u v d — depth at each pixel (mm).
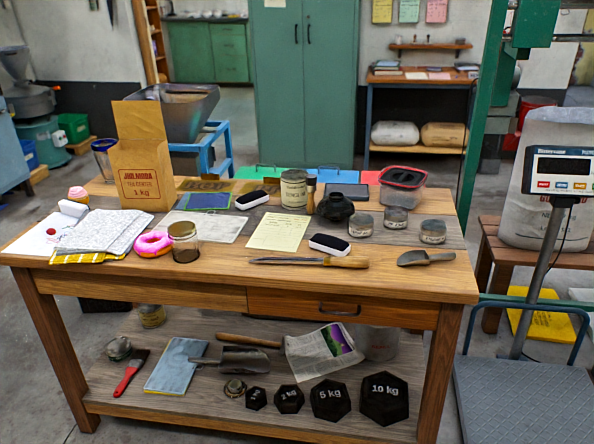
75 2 3755
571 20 3263
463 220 1674
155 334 1834
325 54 3248
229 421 1494
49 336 1407
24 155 3481
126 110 1370
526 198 1790
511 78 1605
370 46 3565
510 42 1367
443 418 1674
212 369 1669
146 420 1693
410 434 1422
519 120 3518
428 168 3705
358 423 1460
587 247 1891
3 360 1970
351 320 1184
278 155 3704
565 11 3241
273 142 3654
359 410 1502
